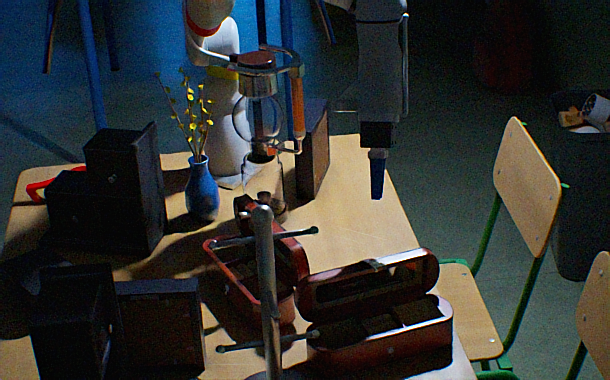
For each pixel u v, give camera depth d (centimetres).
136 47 494.2
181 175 226.4
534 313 295.3
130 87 452.4
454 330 173.5
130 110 431.2
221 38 208.0
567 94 306.4
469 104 419.6
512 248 325.4
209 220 208.0
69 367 148.1
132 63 476.6
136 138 190.2
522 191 213.2
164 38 502.8
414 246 196.8
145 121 421.1
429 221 342.0
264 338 151.4
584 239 299.1
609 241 299.0
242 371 167.0
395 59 163.7
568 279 308.6
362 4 161.7
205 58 209.0
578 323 182.2
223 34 208.1
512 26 409.7
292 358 169.2
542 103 417.0
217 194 206.8
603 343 172.7
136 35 508.4
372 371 165.3
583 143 283.3
